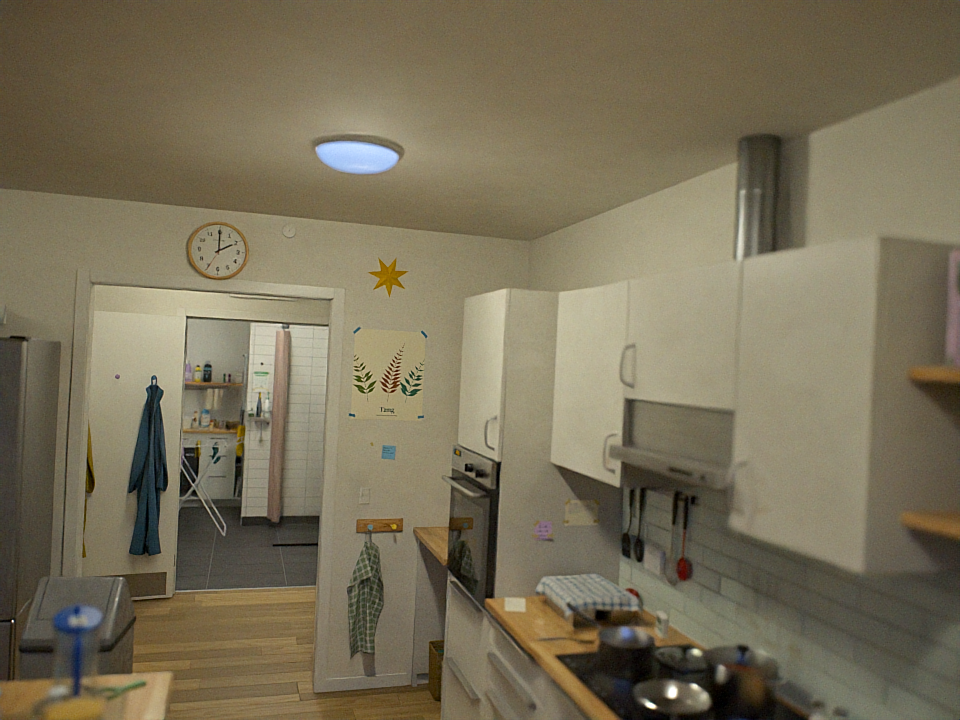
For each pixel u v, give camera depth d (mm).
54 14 1654
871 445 1519
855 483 1547
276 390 7834
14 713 1867
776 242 2347
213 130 2494
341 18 1619
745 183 2279
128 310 5441
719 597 2516
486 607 2980
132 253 3786
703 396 2080
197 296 5584
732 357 1964
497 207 3521
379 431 4175
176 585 5790
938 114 1799
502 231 4155
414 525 4240
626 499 3158
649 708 2001
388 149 2538
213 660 4423
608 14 1541
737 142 2349
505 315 3025
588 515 3139
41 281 3661
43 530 3509
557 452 3022
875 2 1427
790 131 2215
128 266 3781
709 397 2053
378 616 4174
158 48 1824
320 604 4073
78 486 3708
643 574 2995
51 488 3626
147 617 5067
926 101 1834
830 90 1881
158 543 5286
